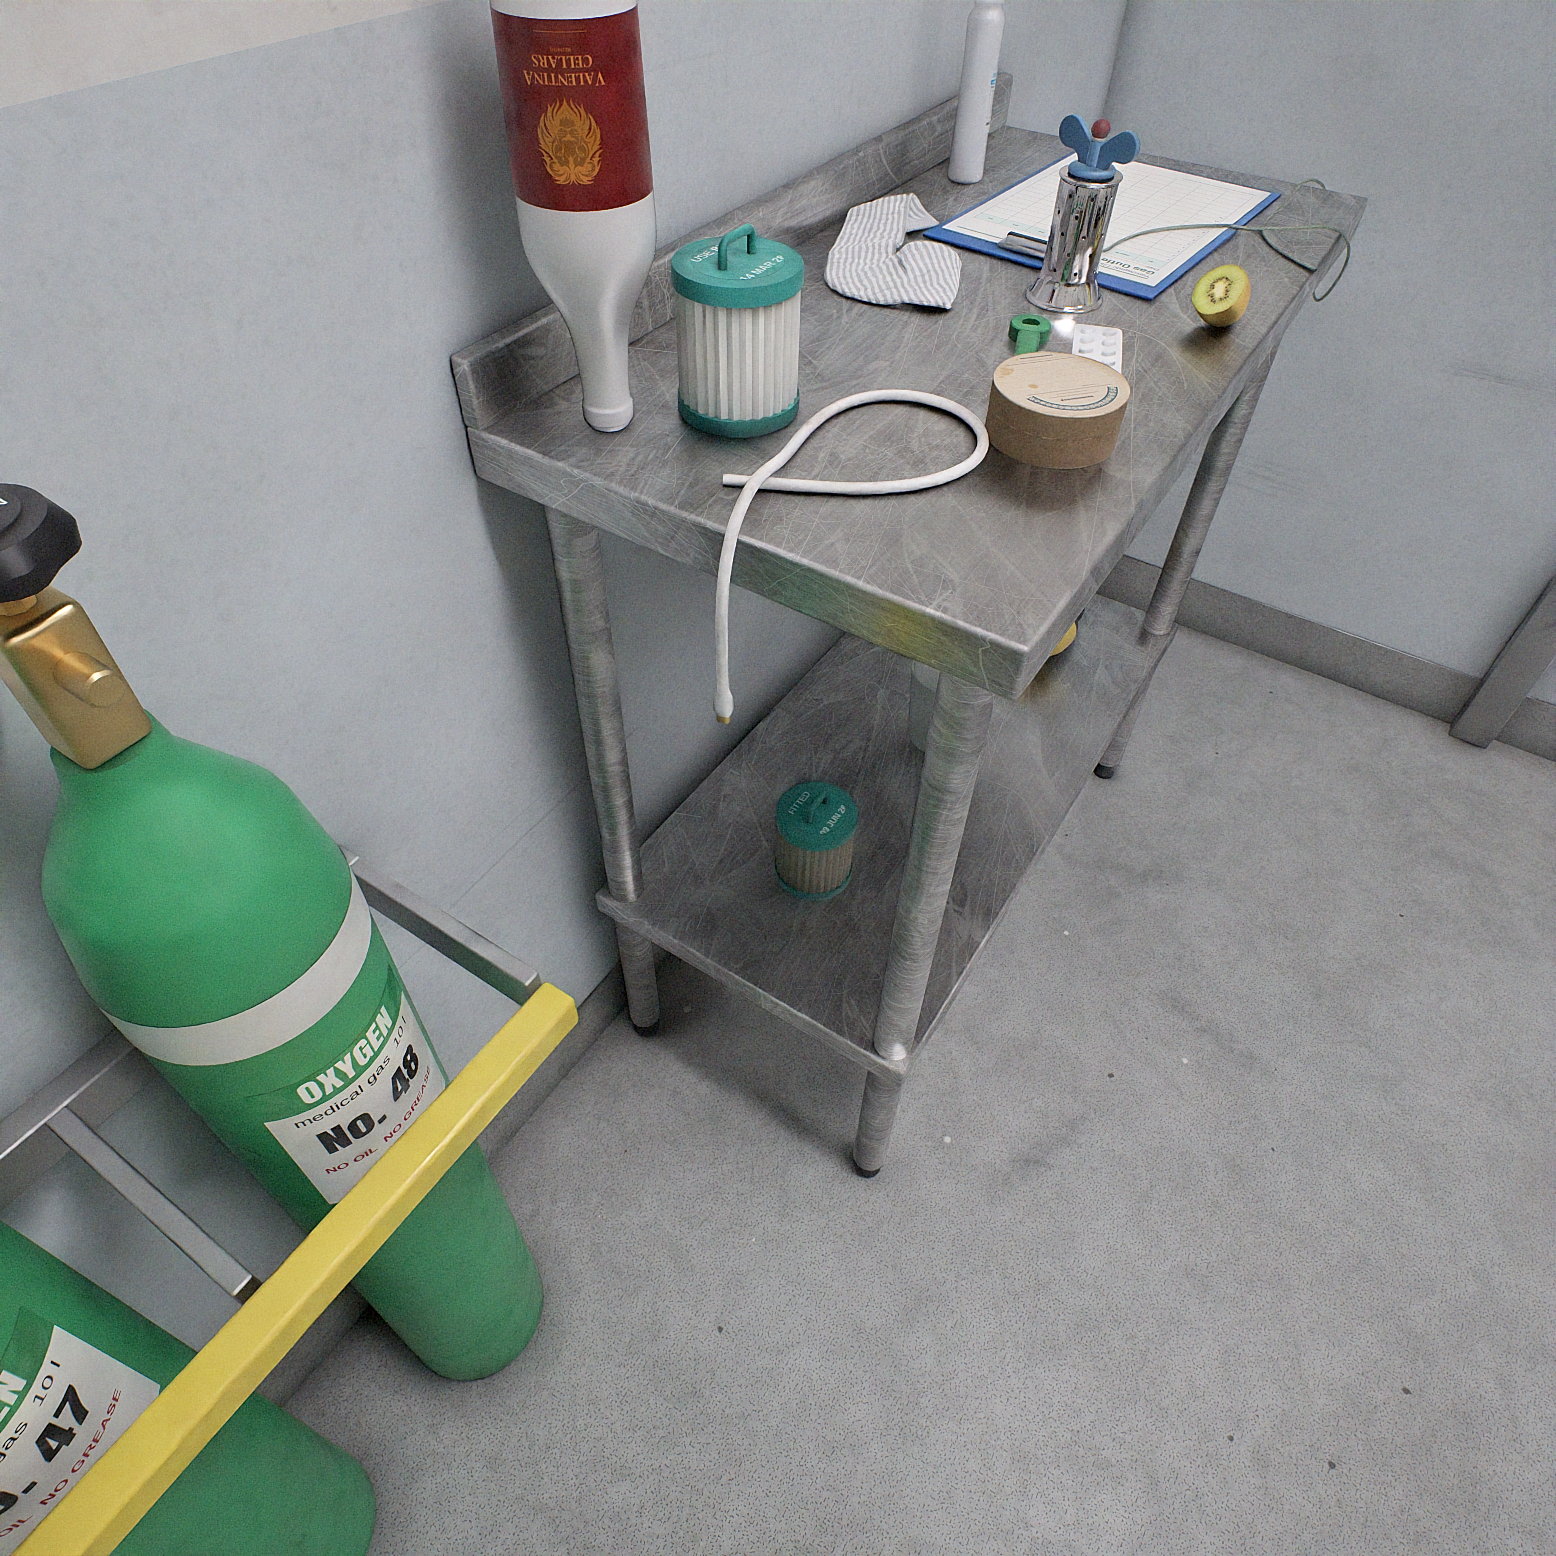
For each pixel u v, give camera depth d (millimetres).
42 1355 511
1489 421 1453
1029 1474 1012
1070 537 627
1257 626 1836
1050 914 1468
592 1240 1155
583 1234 1159
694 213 817
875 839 1171
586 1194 1190
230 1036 529
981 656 574
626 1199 1186
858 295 853
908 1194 1196
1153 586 1902
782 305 647
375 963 607
